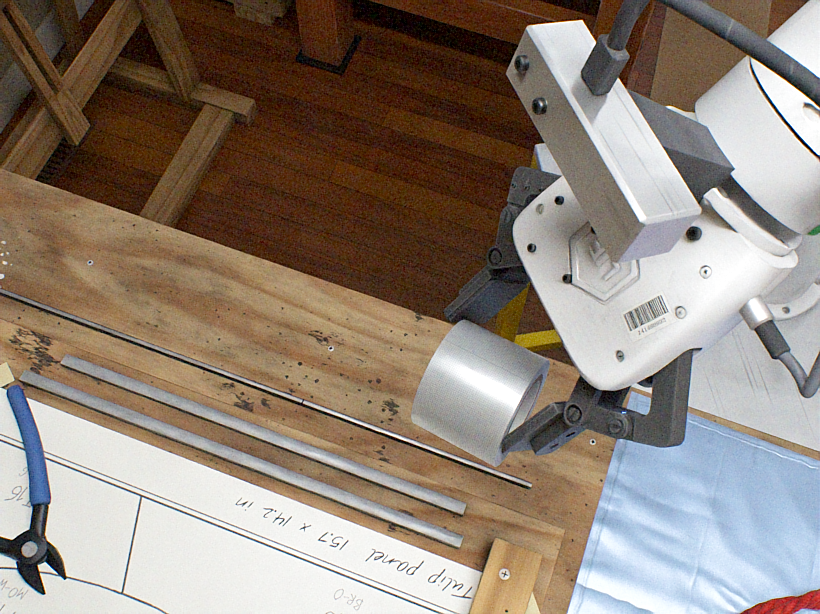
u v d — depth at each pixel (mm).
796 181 361
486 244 1877
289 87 2044
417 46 2100
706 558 735
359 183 1936
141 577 705
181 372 799
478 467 759
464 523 726
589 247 427
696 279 391
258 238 1875
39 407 763
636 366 412
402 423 782
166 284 836
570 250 436
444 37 2112
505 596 684
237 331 817
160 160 1955
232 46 2092
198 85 1987
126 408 757
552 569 712
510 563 695
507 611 679
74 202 872
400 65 2075
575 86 323
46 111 1604
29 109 1958
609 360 419
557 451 773
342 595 701
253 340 813
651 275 404
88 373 770
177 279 838
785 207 369
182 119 2002
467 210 1911
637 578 727
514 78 349
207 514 726
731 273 382
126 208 1902
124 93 2030
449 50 2096
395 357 808
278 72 2062
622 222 307
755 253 378
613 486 759
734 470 767
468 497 735
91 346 808
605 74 315
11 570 706
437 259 1860
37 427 755
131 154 1960
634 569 730
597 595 721
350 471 737
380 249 1868
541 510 751
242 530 721
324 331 818
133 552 713
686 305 394
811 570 732
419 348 812
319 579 706
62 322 818
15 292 830
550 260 443
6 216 865
